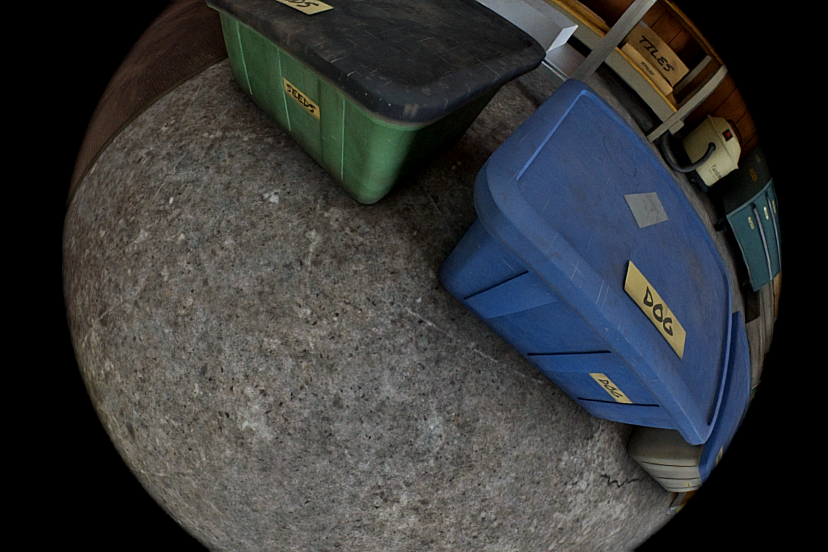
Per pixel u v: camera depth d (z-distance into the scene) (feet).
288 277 1.404
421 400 1.388
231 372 1.157
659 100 3.053
